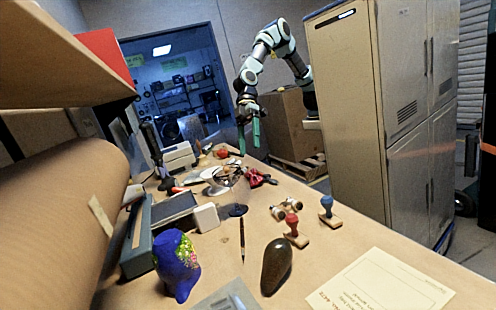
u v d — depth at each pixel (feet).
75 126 3.203
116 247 2.517
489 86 3.913
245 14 10.405
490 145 4.162
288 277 1.563
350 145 2.920
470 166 4.824
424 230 3.605
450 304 1.157
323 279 1.478
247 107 2.315
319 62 2.822
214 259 1.923
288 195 2.549
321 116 3.114
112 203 1.026
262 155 9.413
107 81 1.905
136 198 2.447
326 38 2.631
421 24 2.714
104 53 3.634
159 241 1.681
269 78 11.457
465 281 1.237
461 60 8.471
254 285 1.577
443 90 3.337
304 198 2.407
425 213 3.550
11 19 0.555
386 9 2.254
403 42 2.520
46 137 2.397
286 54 3.245
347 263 1.539
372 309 1.228
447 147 3.735
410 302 1.209
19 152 1.514
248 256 1.848
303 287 1.464
